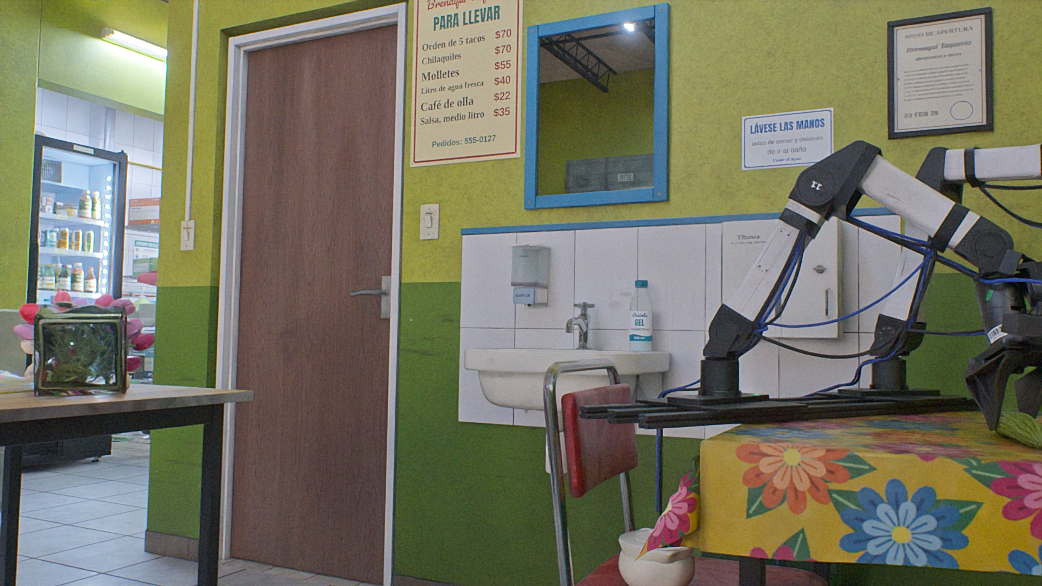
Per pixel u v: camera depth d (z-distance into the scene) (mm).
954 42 2030
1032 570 874
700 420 1200
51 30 4118
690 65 2333
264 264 3131
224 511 3111
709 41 2312
